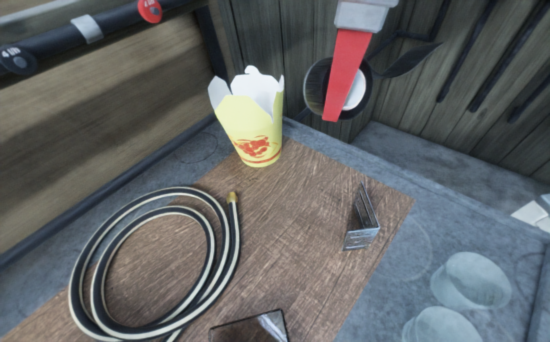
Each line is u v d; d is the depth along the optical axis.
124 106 0.381
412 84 1.343
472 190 1.252
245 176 0.425
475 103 1.105
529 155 1.197
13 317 0.313
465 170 1.336
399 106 1.482
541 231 0.301
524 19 0.911
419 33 1.162
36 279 0.344
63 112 0.326
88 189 0.401
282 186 0.402
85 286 0.329
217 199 0.399
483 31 1.008
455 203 0.350
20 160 0.315
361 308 0.278
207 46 0.422
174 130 0.473
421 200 0.359
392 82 1.411
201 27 0.397
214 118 0.473
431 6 1.065
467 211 0.340
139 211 0.401
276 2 0.538
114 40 0.240
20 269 0.356
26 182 0.332
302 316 0.279
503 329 0.253
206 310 0.278
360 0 0.074
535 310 0.256
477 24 0.925
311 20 0.662
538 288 0.271
